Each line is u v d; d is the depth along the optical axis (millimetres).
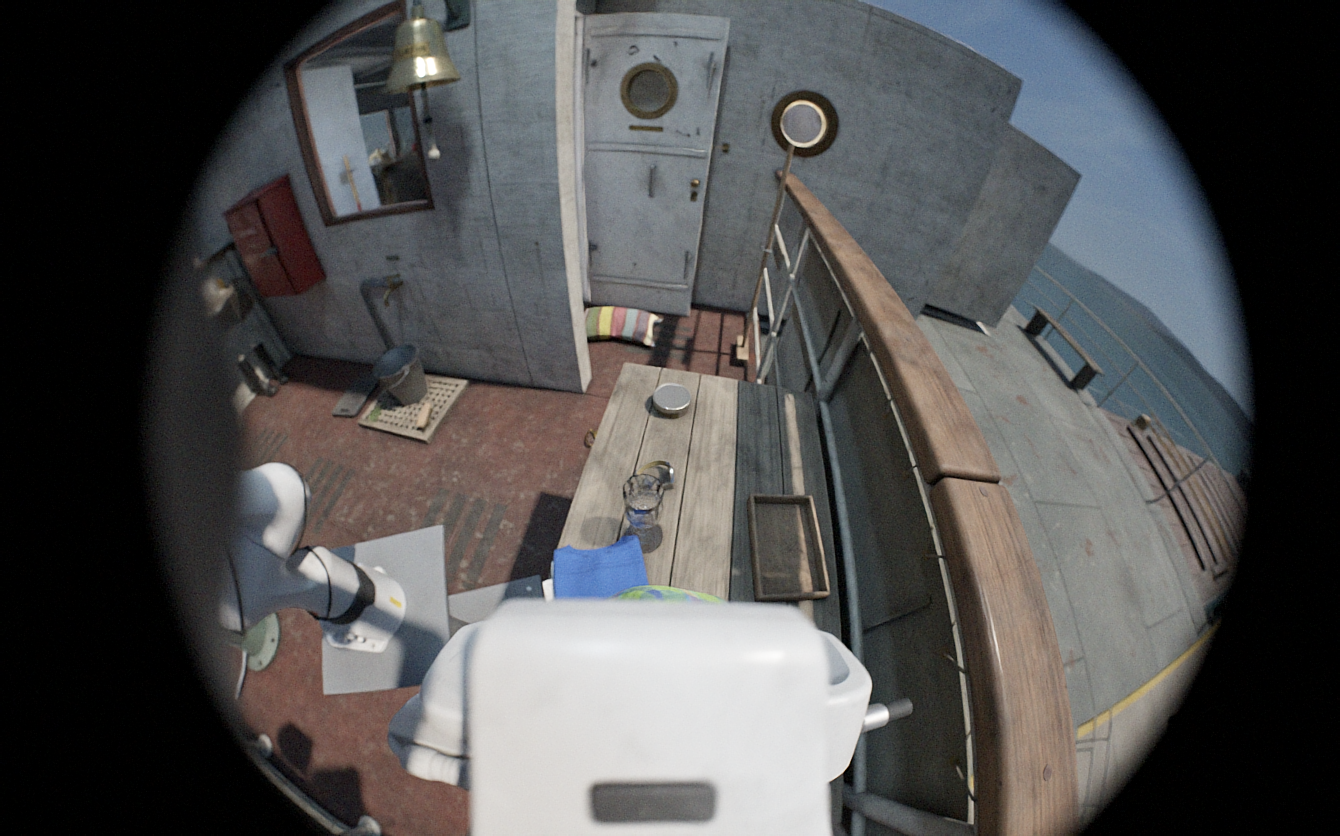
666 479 681
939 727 290
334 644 407
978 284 3242
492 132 884
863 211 1953
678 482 680
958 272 3204
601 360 2085
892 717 107
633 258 2199
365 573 444
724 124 1670
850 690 103
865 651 526
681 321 2474
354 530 1139
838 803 319
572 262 1356
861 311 590
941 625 353
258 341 1403
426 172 968
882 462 610
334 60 968
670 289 2359
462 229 1175
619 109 1471
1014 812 104
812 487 708
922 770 276
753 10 1119
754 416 825
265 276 1035
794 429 813
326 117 846
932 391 426
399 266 1299
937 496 330
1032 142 1897
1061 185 2071
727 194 2014
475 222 1155
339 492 1232
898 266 2194
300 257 1088
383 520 1209
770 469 727
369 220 1095
